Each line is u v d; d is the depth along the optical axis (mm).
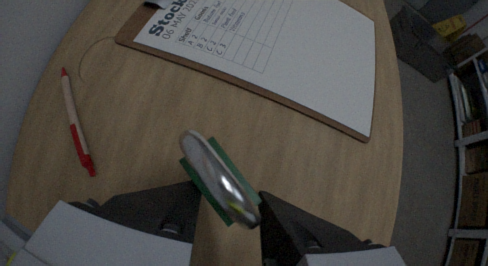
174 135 177
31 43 136
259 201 88
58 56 173
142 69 187
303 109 200
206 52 197
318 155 194
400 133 221
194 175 87
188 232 54
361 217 186
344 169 195
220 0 219
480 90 1313
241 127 189
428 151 1298
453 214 1218
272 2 231
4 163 125
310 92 205
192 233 54
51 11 147
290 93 201
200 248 157
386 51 255
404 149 1246
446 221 1183
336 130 204
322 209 182
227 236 163
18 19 99
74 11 190
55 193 140
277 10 228
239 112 192
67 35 181
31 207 127
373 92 222
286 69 207
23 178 132
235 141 185
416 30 1159
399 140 218
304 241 68
